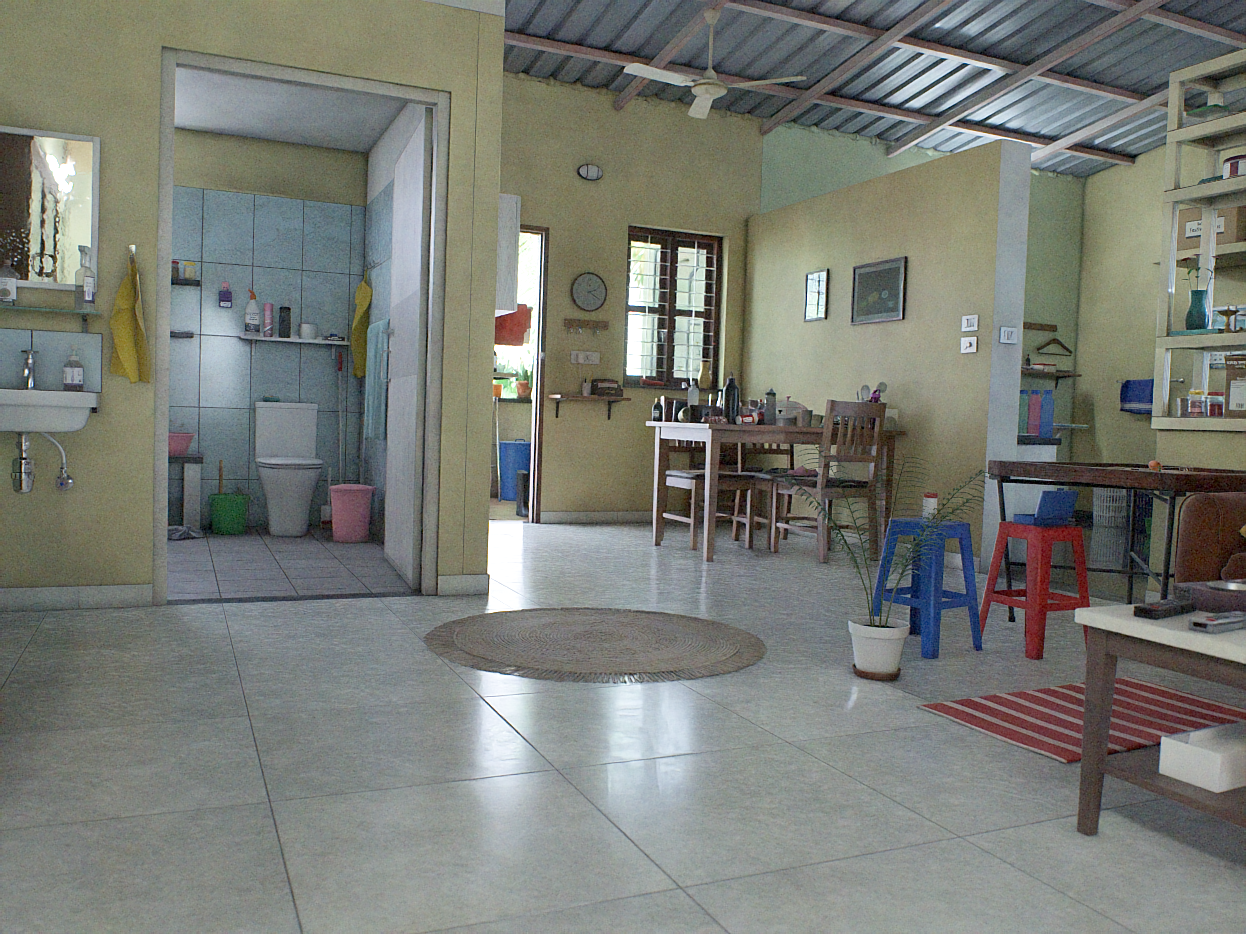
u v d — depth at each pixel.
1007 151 5.424
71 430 3.434
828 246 6.840
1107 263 9.007
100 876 1.633
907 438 6.082
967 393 5.623
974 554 5.559
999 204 5.422
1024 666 3.357
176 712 2.526
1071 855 1.856
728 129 7.699
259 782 2.079
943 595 3.709
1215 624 1.740
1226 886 1.740
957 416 5.694
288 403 6.329
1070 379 9.313
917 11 6.156
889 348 6.244
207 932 1.475
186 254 6.202
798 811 2.033
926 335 5.937
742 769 2.270
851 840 1.898
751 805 2.057
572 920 1.558
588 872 1.726
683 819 1.972
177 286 6.192
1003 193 5.429
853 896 1.669
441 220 4.214
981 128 8.026
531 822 1.931
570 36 6.510
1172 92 4.415
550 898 1.627
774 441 5.748
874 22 6.420
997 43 6.756
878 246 6.352
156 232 3.761
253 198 6.341
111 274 3.707
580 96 7.197
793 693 2.927
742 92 7.434
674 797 2.087
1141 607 1.876
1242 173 4.131
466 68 4.201
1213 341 4.232
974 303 5.580
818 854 1.831
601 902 1.620
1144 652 1.843
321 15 3.953
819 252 6.935
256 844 1.783
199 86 5.315
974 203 5.586
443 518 4.277
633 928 1.540
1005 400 5.520
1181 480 3.383
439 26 4.145
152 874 1.650
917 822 1.994
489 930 1.518
